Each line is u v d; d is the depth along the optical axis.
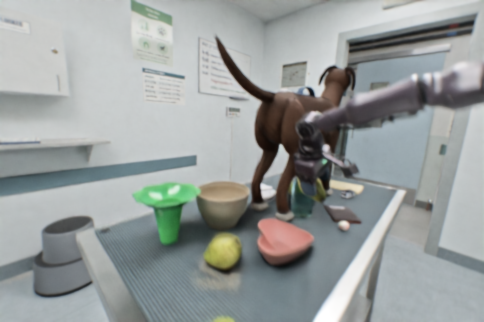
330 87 0.875
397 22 1.878
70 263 1.307
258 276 0.424
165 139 2.077
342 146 5.783
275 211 0.723
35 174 1.419
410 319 1.252
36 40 1.192
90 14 1.509
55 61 1.262
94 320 1.157
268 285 0.402
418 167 2.868
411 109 0.326
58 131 1.483
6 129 1.303
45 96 1.407
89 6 1.498
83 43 1.506
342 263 0.474
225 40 2.421
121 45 1.679
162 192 0.554
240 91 2.706
